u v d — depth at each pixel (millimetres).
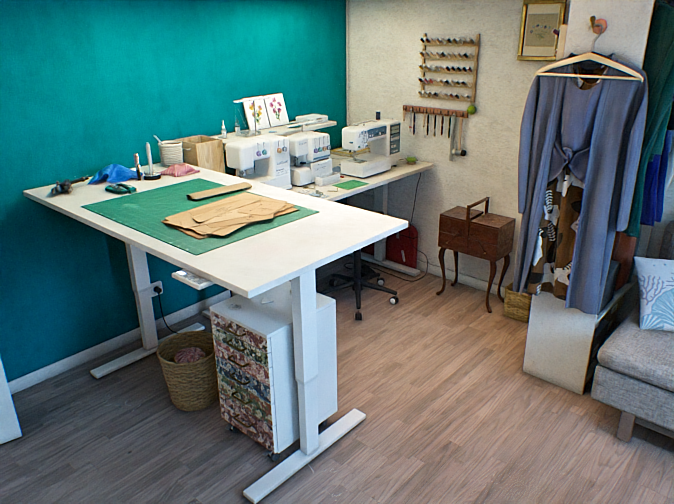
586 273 2530
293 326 2211
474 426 2625
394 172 3645
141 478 2355
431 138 3858
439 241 3713
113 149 2990
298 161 3443
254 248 1961
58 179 2818
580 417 2676
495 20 3333
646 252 3145
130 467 2413
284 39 3665
